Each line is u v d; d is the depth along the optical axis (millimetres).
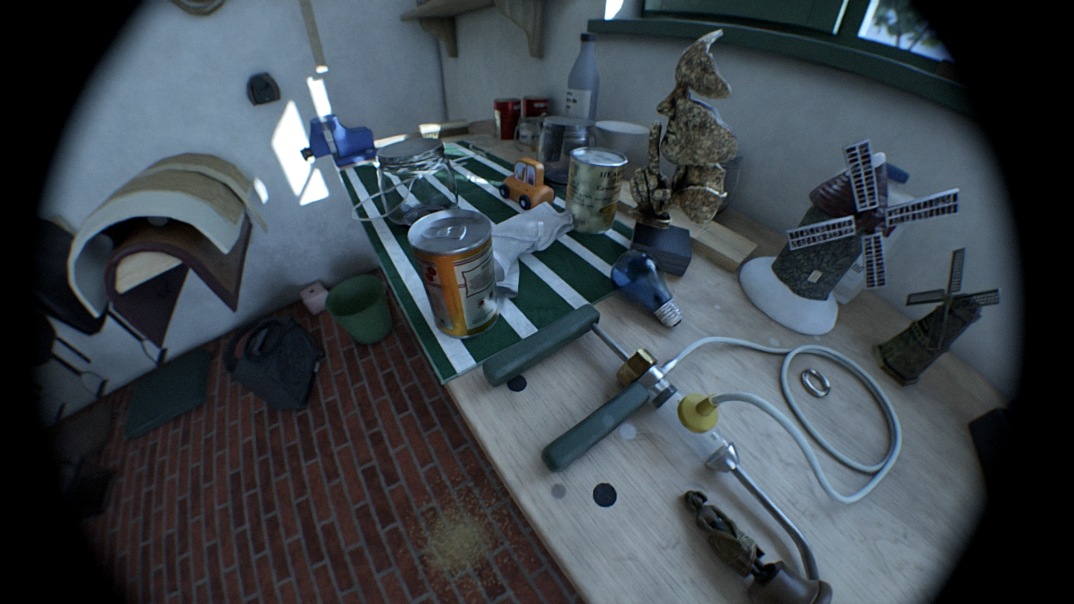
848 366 266
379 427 1095
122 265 505
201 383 1131
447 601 712
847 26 292
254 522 800
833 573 143
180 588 594
